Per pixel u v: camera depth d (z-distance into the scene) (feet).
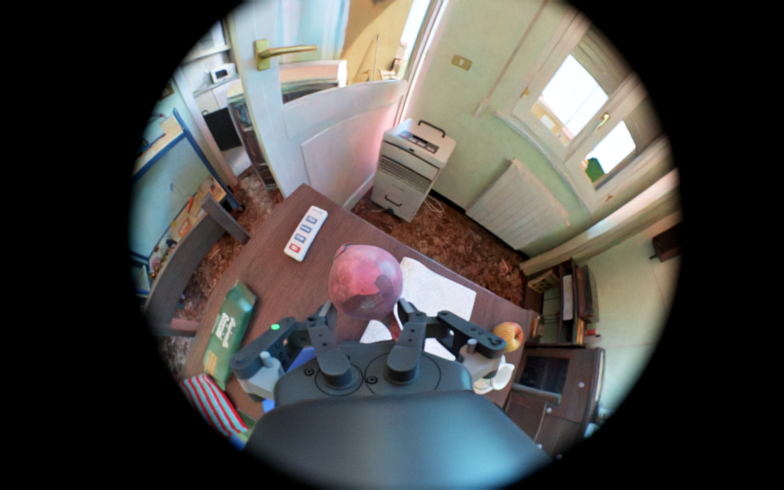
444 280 1.025
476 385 0.638
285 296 0.686
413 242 3.917
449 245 4.180
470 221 4.867
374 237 1.047
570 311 1.991
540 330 2.775
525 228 3.549
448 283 1.020
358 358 0.171
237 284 0.536
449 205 4.867
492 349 0.166
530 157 2.514
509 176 2.825
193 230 0.352
